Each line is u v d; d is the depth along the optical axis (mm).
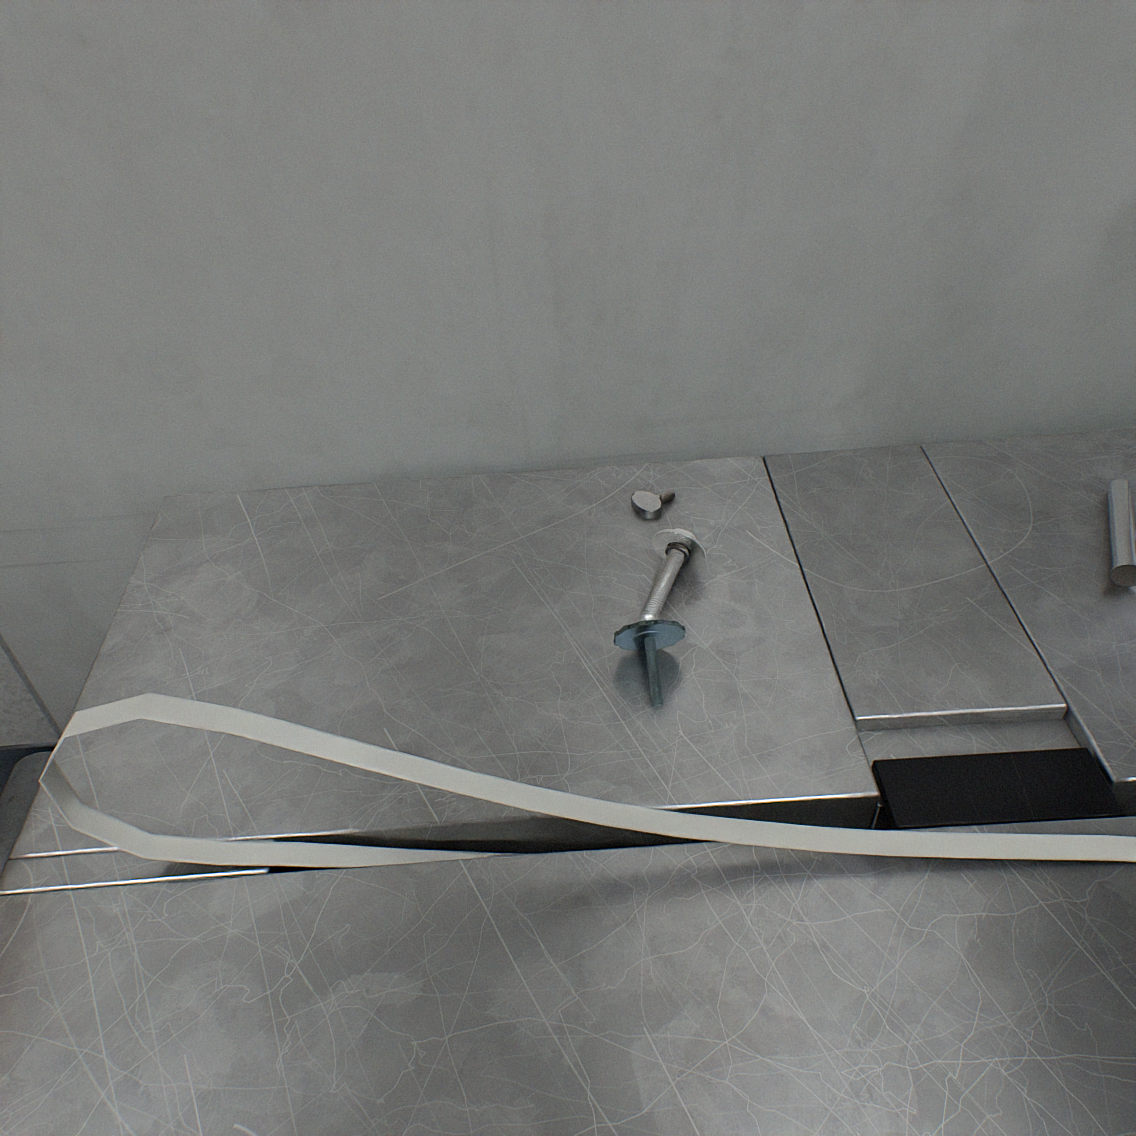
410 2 590
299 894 430
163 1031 389
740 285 718
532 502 629
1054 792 451
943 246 707
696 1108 358
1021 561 565
